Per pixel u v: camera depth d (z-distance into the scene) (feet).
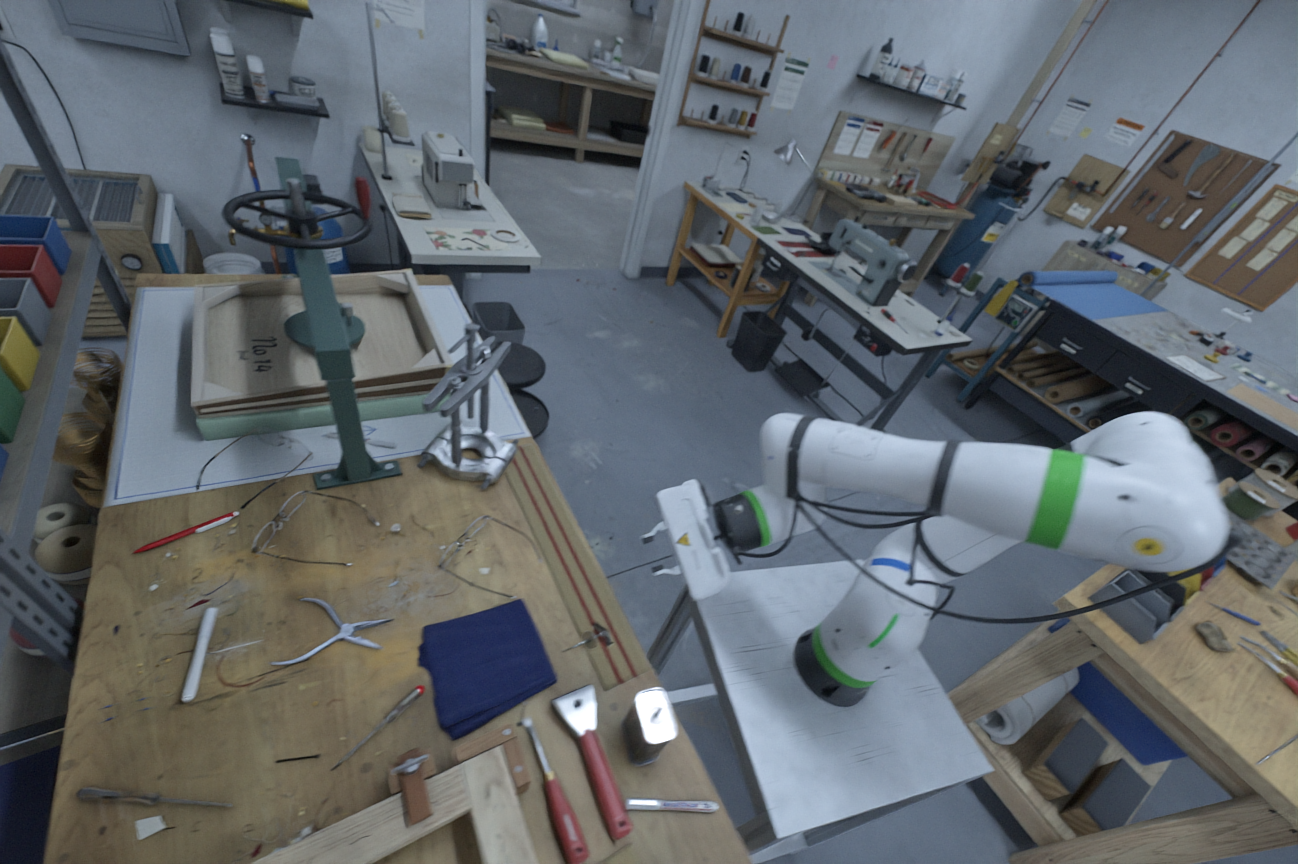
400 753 2.373
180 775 2.140
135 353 3.685
